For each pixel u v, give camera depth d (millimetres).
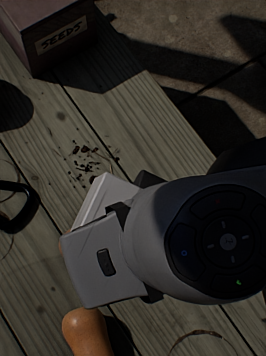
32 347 970
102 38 1172
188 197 428
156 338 971
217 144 1936
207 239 422
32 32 1044
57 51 1120
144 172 650
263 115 1969
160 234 435
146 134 1098
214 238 423
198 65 2039
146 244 456
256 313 982
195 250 423
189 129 1100
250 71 2028
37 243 1031
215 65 2037
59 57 1136
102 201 613
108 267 556
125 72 1144
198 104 1989
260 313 982
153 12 2117
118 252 556
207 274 423
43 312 989
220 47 2062
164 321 980
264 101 1987
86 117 1114
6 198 1060
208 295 432
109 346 930
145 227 462
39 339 974
